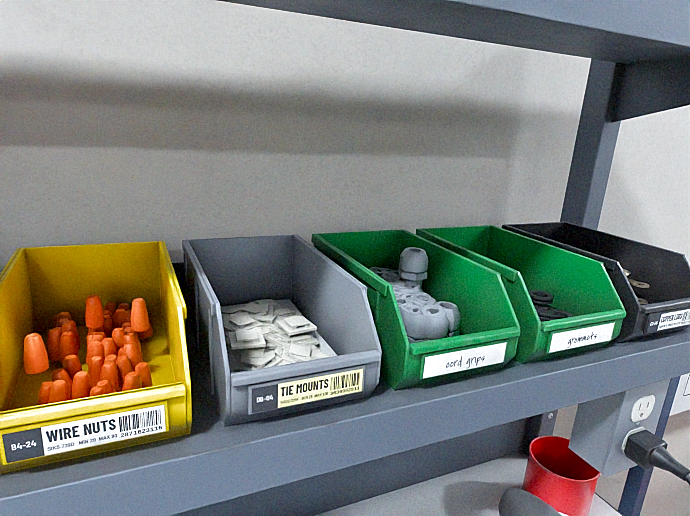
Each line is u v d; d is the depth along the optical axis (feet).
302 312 1.520
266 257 1.535
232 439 0.958
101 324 1.137
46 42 1.413
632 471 3.186
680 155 2.803
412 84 1.950
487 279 1.327
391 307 1.147
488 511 2.216
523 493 0.879
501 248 1.847
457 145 2.127
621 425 1.588
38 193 1.513
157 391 0.864
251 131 1.735
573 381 1.322
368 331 1.102
